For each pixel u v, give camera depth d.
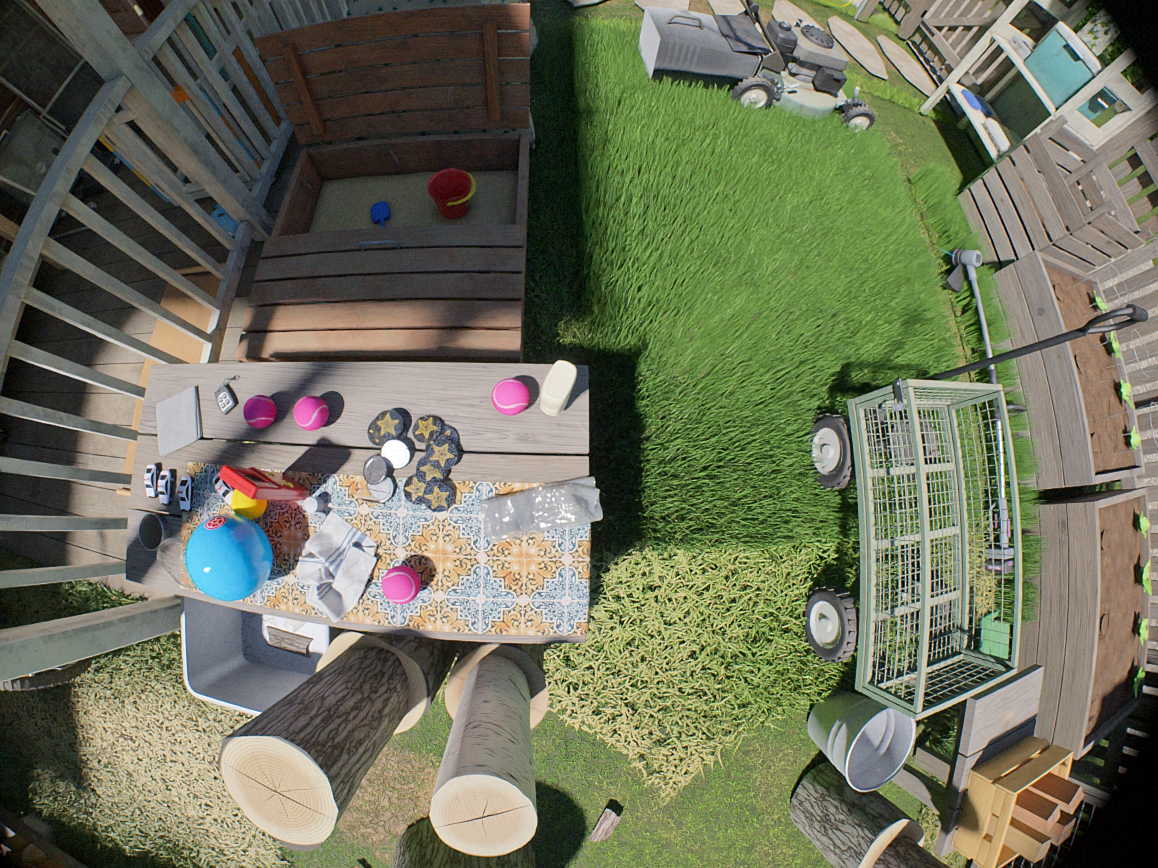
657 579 1.218
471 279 1.163
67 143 0.569
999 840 0.437
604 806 1.061
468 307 1.143
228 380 0.760
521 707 0.636
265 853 0.952
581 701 1.128
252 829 0.977
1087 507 0.882
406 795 1.059
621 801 1.065
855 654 1.109
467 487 0.729
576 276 1.434
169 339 1.377
